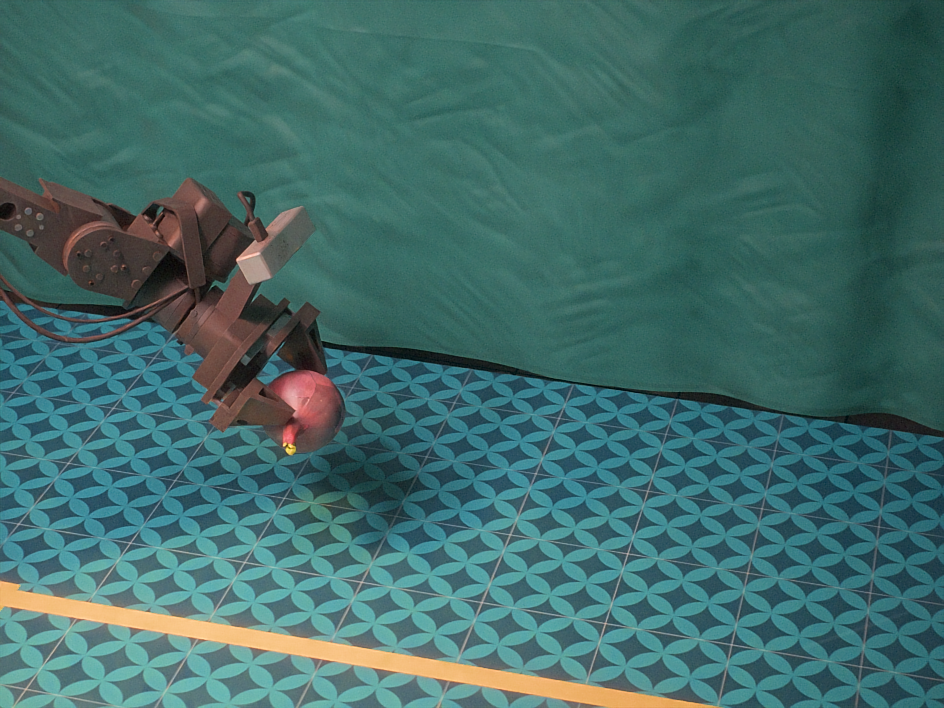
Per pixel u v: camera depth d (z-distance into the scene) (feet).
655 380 6.768
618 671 5.431
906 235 6.374
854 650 5.542
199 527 5.990
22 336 7.009
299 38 6.551
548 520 6.074
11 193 5.260
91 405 6.604
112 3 6.661
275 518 6.044
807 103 6.200
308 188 6.792
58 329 7.062
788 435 6.553
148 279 5.564
